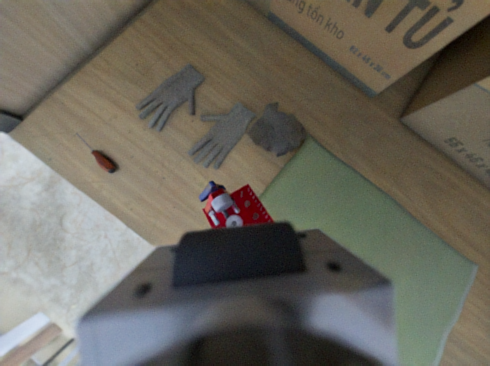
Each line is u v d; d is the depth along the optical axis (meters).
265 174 0.473
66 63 0.453
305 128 0.504
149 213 0.428
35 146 0.421
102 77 0.461
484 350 0.472
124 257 1.228
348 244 0.469
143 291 0.069
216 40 0.511
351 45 0.458
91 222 1.236
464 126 0.448
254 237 0.082
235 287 0.068
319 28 0.472
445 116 0.456
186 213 0.437
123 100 0.458
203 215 0.441
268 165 0.477
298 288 0.064
